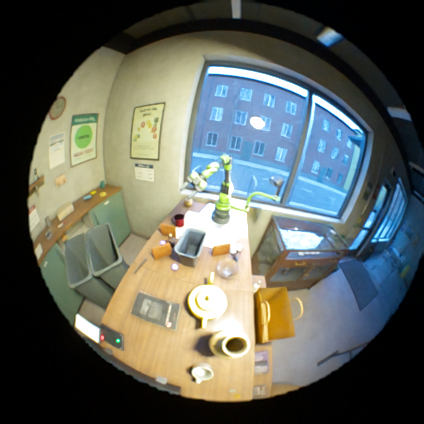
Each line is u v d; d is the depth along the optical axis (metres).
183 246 0.632
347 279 1.311
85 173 0.812
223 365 0.155
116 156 1.098
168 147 1.069
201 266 0.632
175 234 0.767
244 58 0.625
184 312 0.372
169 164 1.148
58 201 0.376
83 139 0.603
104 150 1.047
